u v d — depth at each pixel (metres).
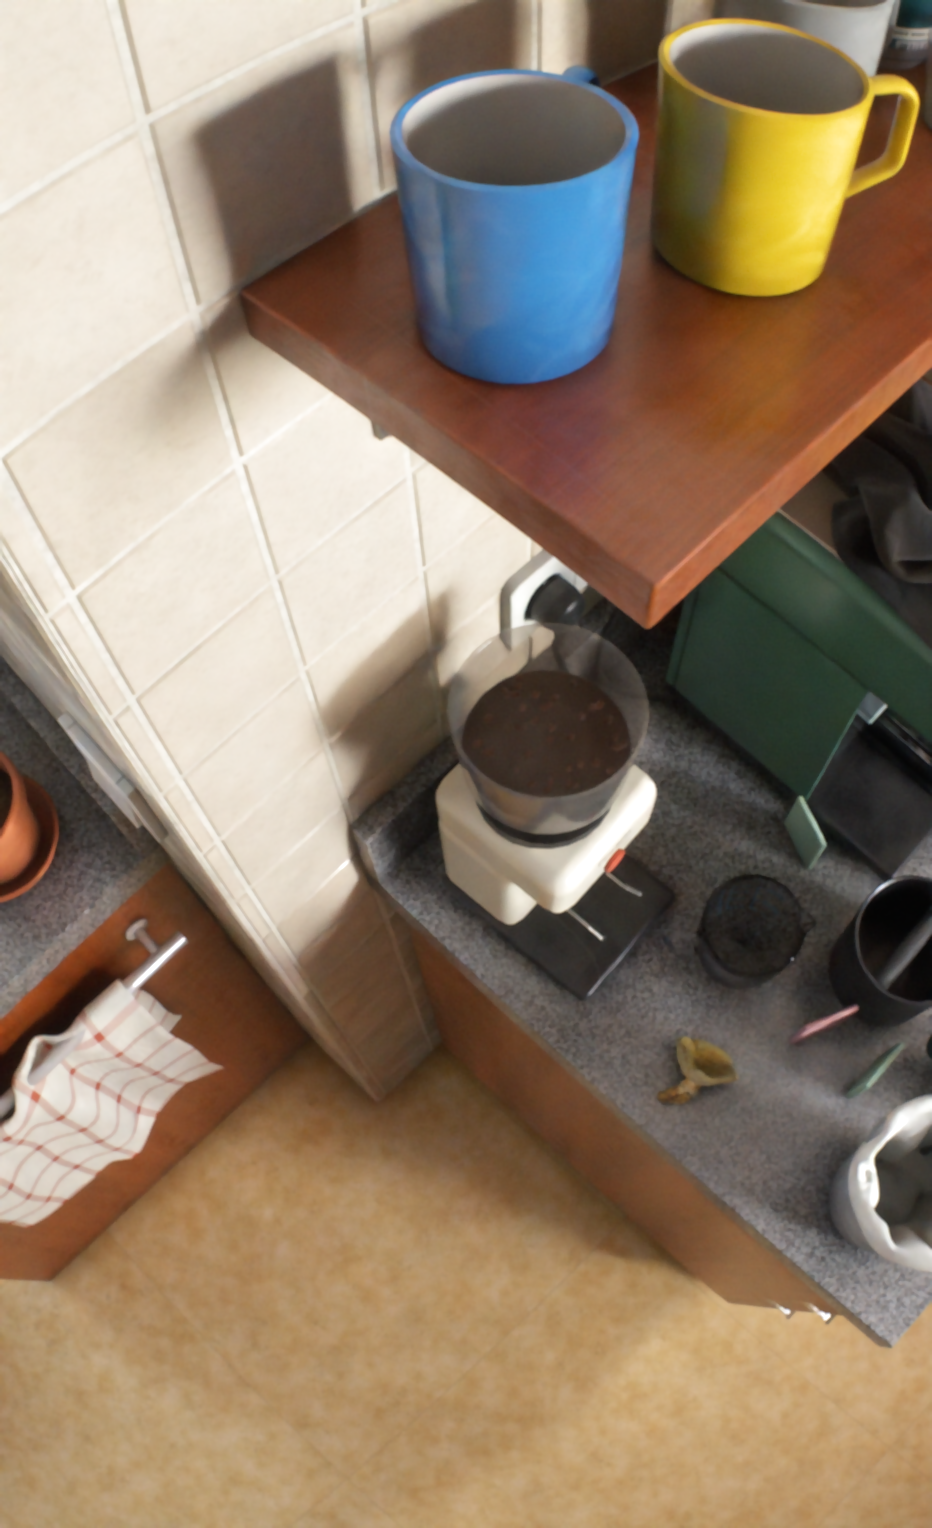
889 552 0.726
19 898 1.005
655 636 1.103
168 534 0.516
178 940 1.085
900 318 0.425
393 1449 1.543
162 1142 1.603
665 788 1.039
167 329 0.426
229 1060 1.583
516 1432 1.553
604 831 0.808
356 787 0.884
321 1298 1.643
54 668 0.578
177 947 1.085
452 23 0.400
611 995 0.965
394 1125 1.755
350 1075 1.710
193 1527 1.480
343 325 0.423
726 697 0.985
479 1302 1.640
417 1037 1.649
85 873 1.015
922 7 0.466
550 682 0.780
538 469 0.391
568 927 0.969
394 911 1.168
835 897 0.995
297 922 0.980
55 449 0.423
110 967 1.112
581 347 0.396
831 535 0.762
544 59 0.456
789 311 0.425
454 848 0.886
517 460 0.393
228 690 0.651
